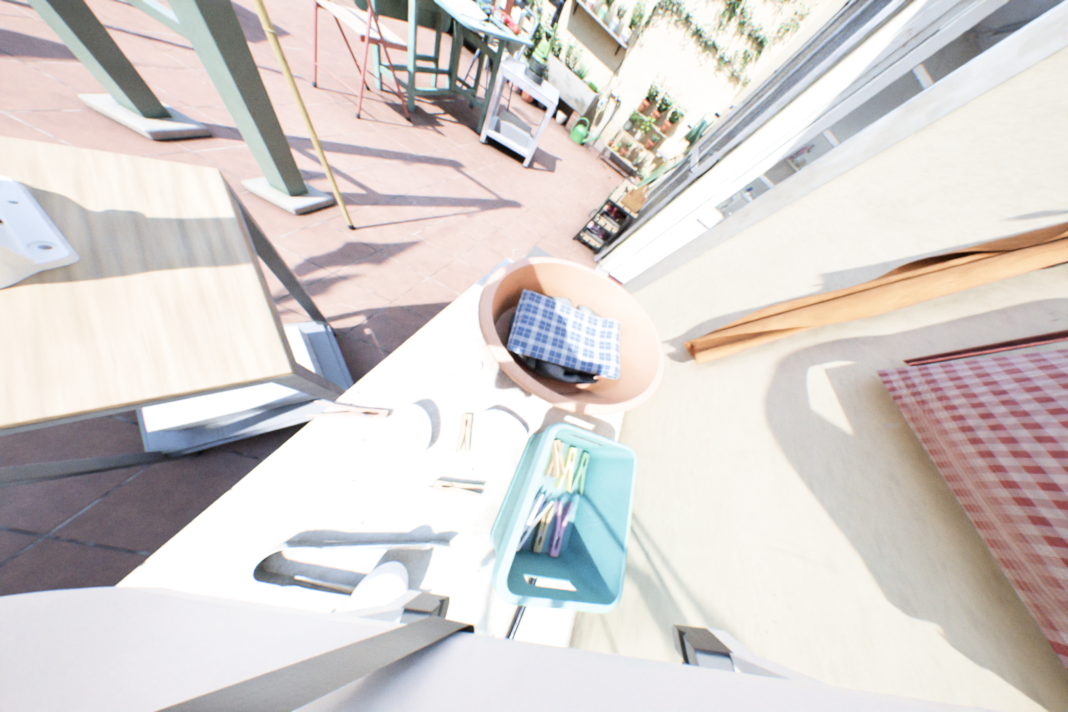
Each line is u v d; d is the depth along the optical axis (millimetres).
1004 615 152
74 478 612
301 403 766
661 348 500
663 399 494
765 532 256
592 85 3169
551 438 327
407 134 1846
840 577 204
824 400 294
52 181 284
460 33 1822
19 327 229
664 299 789
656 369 463
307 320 999
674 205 1686
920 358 242
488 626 286
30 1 748
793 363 350
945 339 252
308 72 1652
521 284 463
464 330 448
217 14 658
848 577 201
